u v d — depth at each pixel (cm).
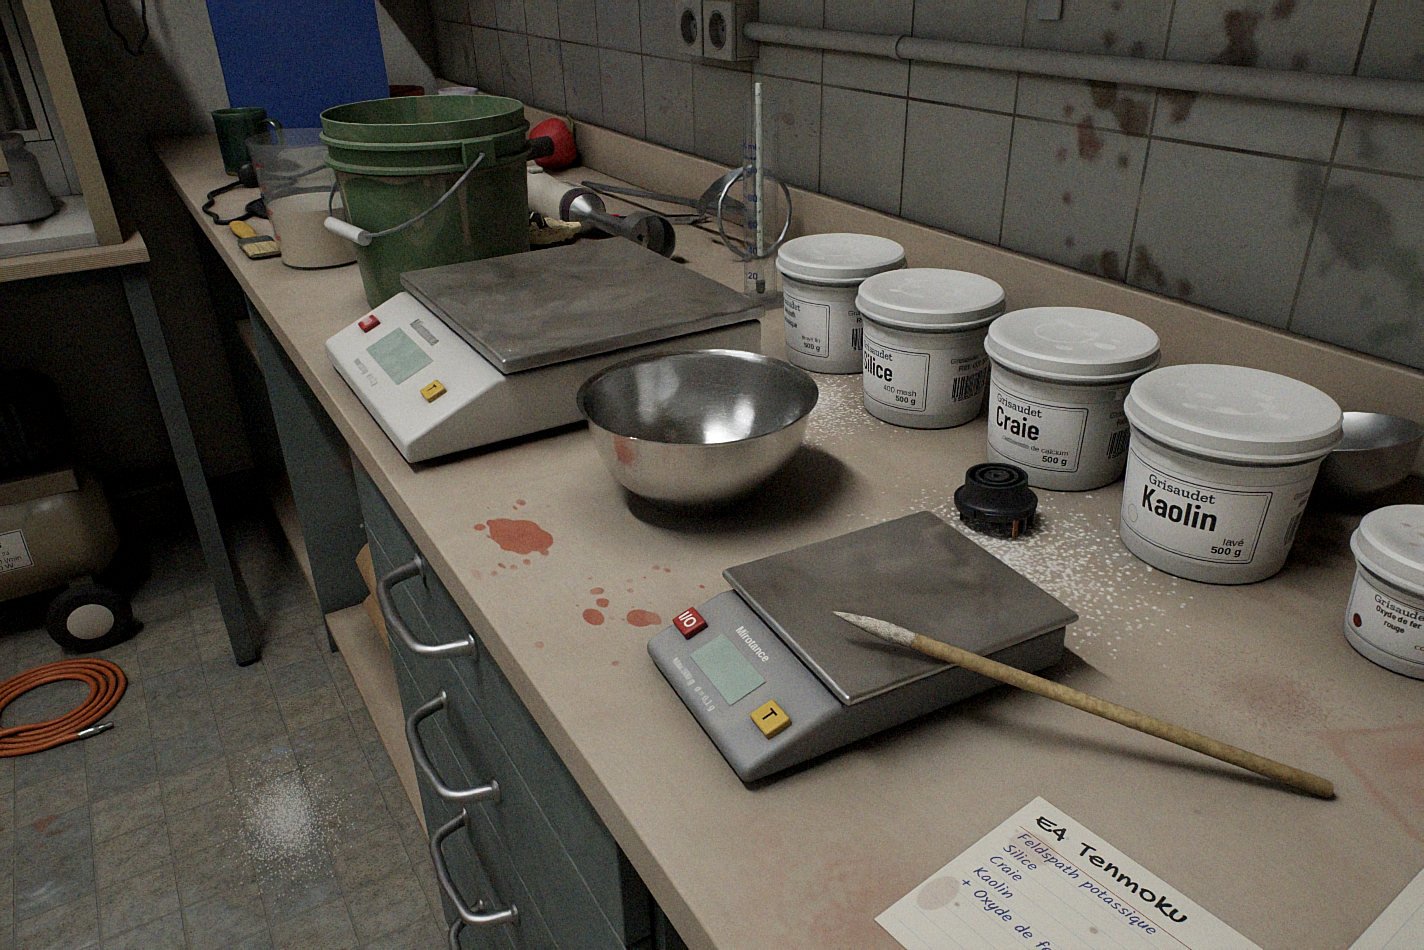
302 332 104.5
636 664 55.7
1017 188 98.1
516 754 71.8
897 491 72.2
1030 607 52.7
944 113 103.8
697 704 50.6
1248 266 80.4
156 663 197.9
